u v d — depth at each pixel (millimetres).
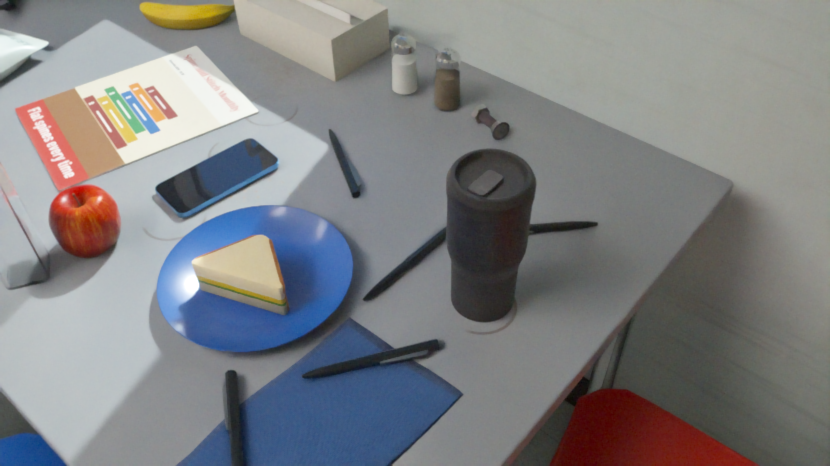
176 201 894
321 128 1007
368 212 889
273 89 1074
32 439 986
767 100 898
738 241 1044
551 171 938
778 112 897
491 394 709
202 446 670
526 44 1101
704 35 906
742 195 997
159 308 788
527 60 1117
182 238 834
